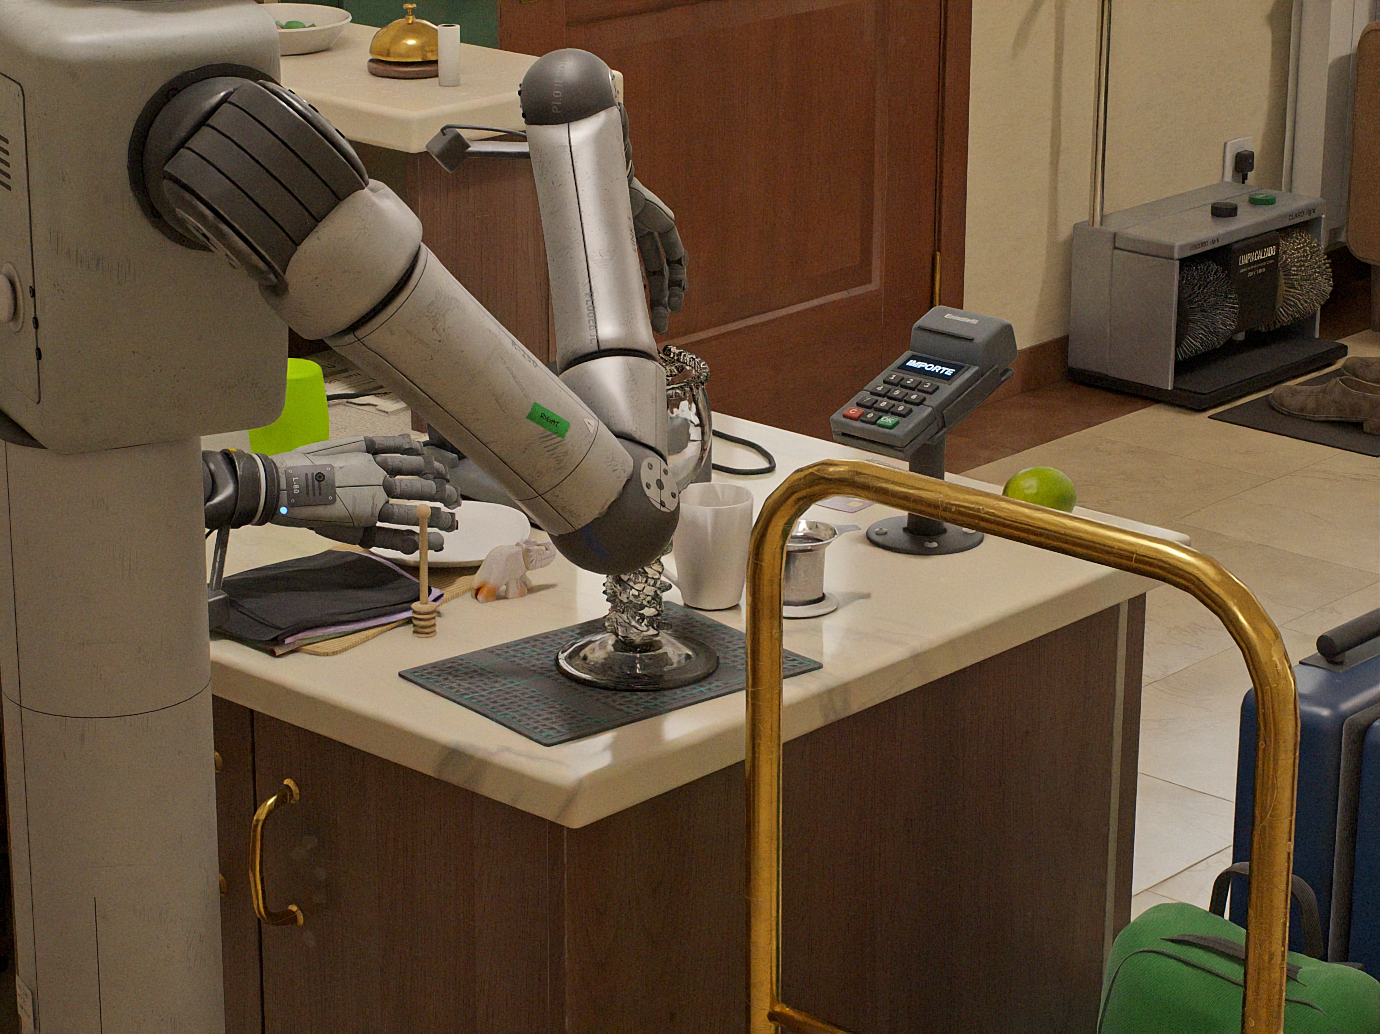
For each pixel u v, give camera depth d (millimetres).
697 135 5501
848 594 2956
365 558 2958
